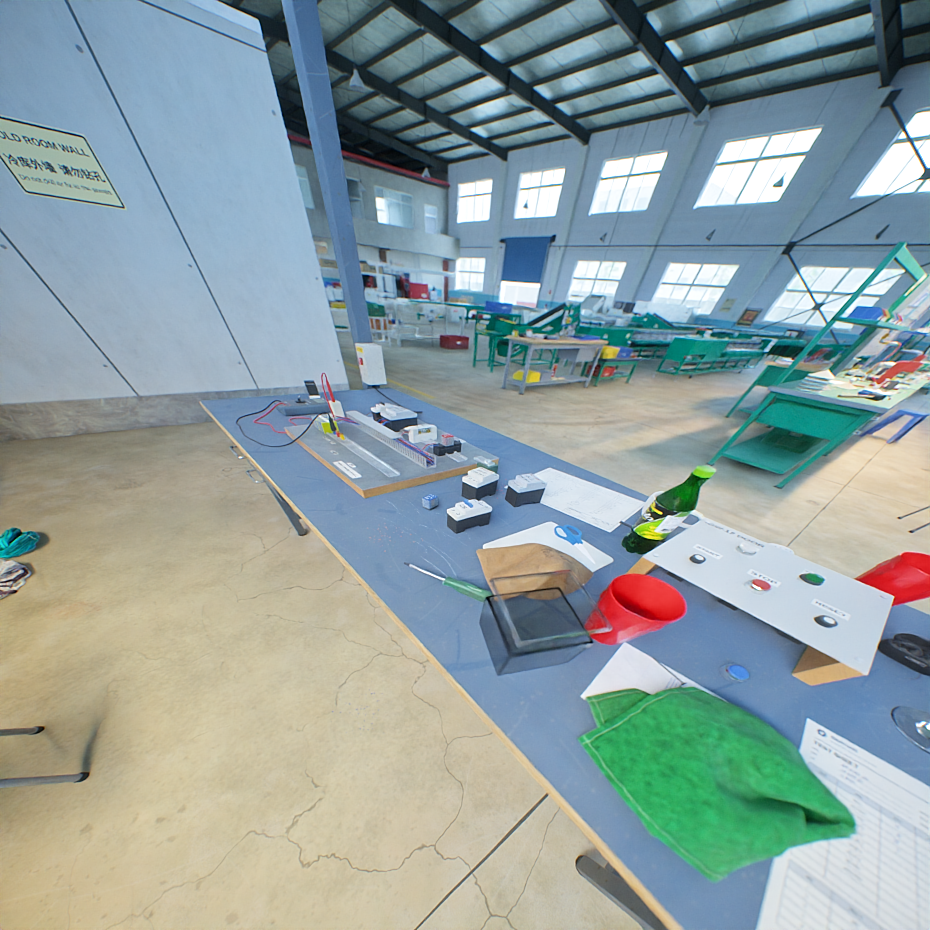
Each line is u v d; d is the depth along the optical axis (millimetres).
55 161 1640
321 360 2987
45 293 1905
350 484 708
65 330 2045
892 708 401
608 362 5211
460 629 440
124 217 1867
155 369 2407
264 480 1105
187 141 1803
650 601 415
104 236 1876
